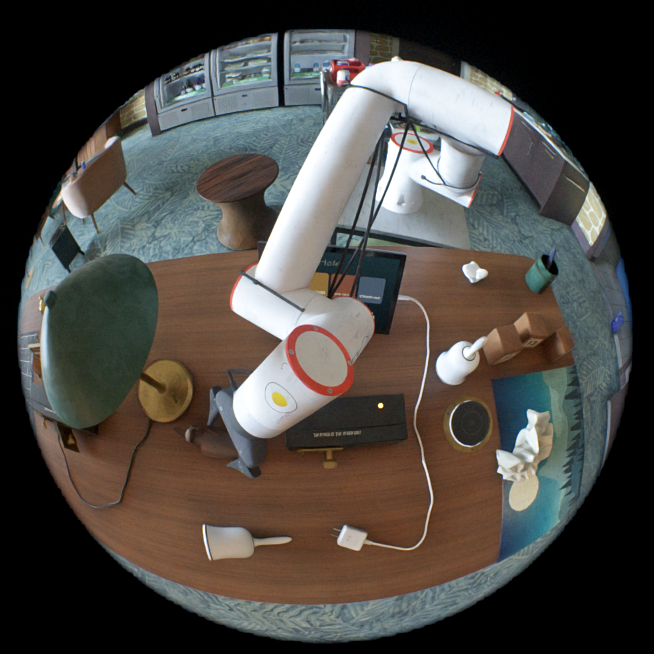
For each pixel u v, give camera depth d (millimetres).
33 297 664
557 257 1966
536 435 475
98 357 255
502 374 594
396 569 428
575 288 1842
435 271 699
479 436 527
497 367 601
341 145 329
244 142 2429
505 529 445
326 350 314
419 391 579
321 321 361
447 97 261
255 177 1489
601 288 1887
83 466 469
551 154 1593
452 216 828
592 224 1774
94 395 253
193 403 557
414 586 405
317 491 498
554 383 582
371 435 455
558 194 1858
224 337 617
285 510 481
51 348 225
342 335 353
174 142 2551
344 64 1141
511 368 600
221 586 395
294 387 282
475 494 489
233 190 1443
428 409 564
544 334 557
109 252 1865
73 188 1346
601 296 1847
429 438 540
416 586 405
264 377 309
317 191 349
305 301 387
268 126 2576
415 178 703
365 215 808
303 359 287
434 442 537
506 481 494
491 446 529
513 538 429
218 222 1948
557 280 1855
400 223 800
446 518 471
